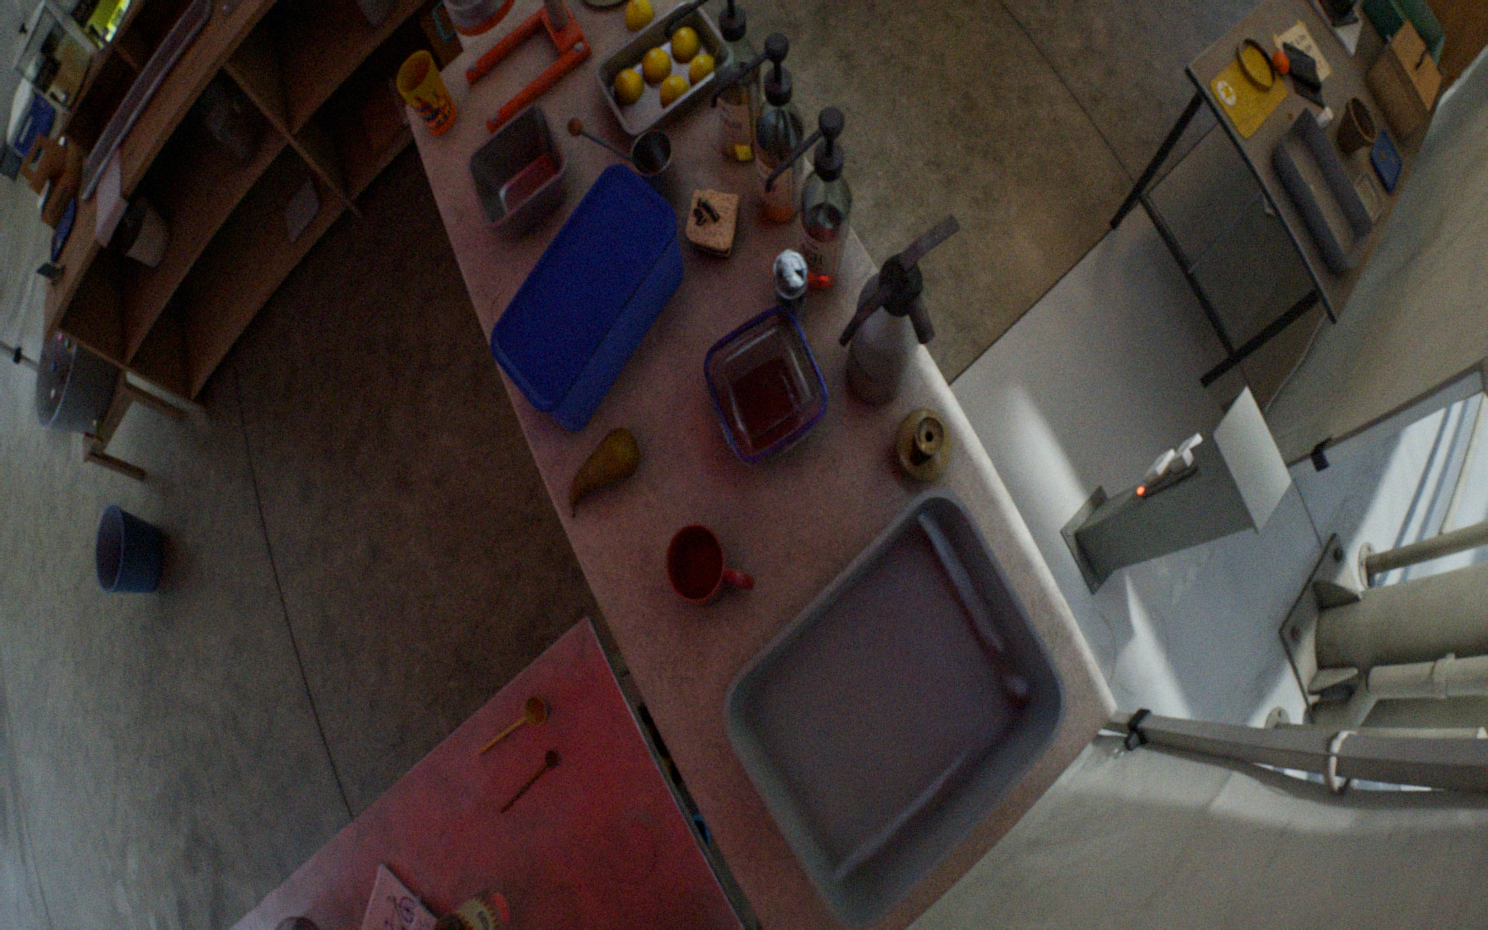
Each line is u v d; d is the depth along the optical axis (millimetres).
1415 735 900
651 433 965
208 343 1874
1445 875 262
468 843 865
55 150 1077
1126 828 835
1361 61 1169
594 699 899
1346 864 403
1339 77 1157
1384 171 1092
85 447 1564
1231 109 1136
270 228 1938
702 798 866
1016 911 927
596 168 1057
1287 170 1064
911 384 956
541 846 862
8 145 2458
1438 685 915
